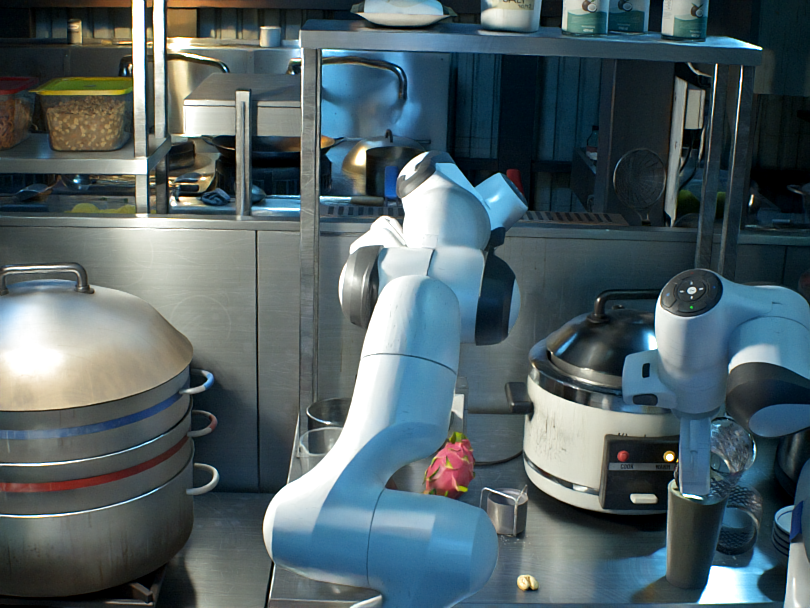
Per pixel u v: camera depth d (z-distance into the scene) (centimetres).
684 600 175.8
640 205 256.8
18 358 179.4
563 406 194.6
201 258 231.8
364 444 132.9
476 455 222.7
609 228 232.0
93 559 187.7
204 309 234.9
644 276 234.6
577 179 483.6
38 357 179.9
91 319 189.0
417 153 448.2
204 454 244.3
